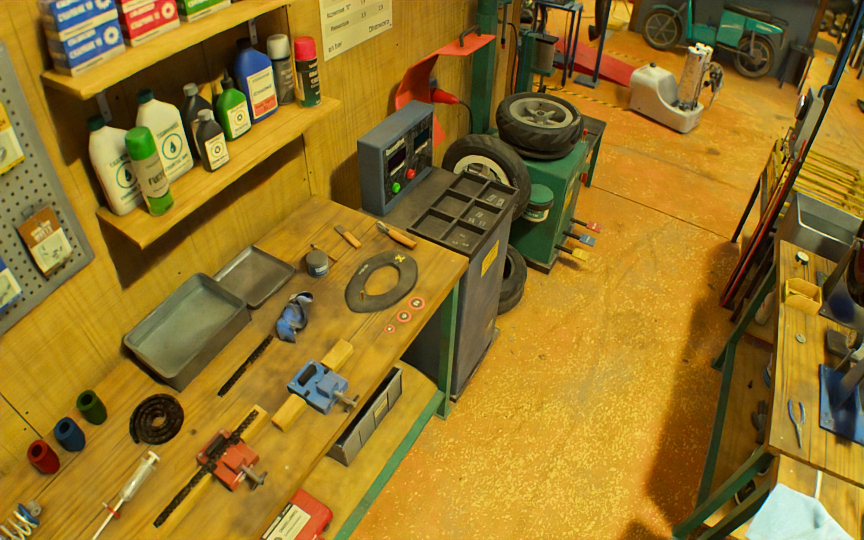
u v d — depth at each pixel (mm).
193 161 1253
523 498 1937
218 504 1029
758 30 4814
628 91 4717
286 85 1435
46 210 942
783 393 1352
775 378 1395
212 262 1547
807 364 1426
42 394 1099
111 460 1078
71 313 1125
